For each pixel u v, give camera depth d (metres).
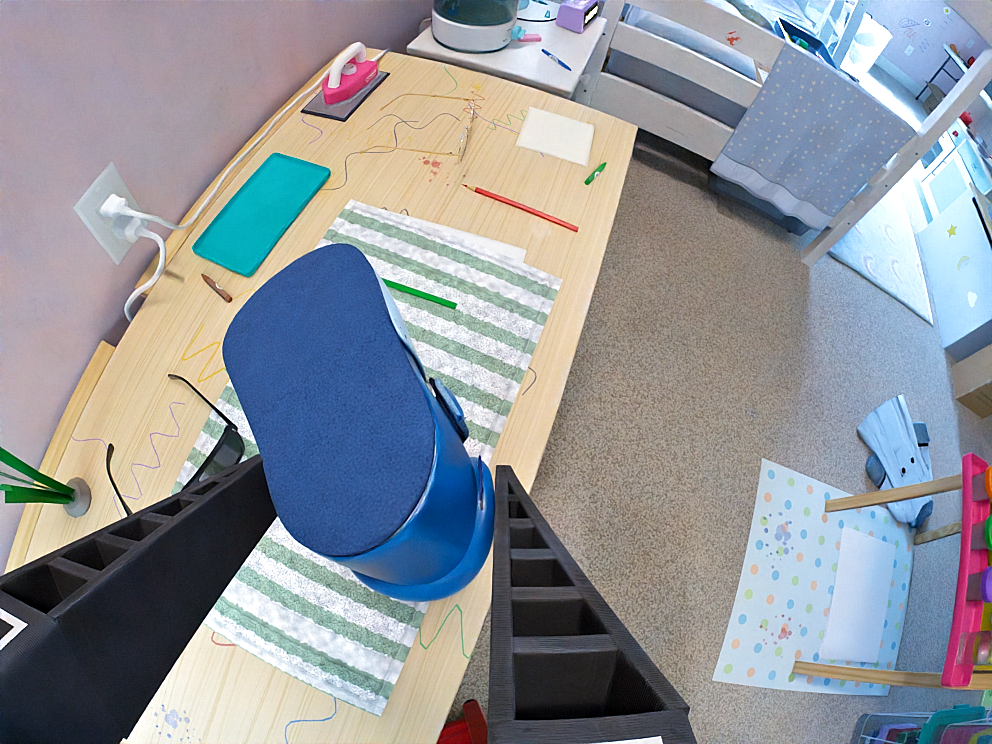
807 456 1.229
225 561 0.098
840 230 1.318
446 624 0.419
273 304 0.161
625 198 1.489
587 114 0.715
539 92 0.722
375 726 0.370
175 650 0.072
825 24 1.813
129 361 0.466
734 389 1.275
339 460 0.112
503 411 0.502
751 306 1.399
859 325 1.465
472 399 0.502
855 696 0.956
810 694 0.958
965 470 0.669
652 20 1.089
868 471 1.229
